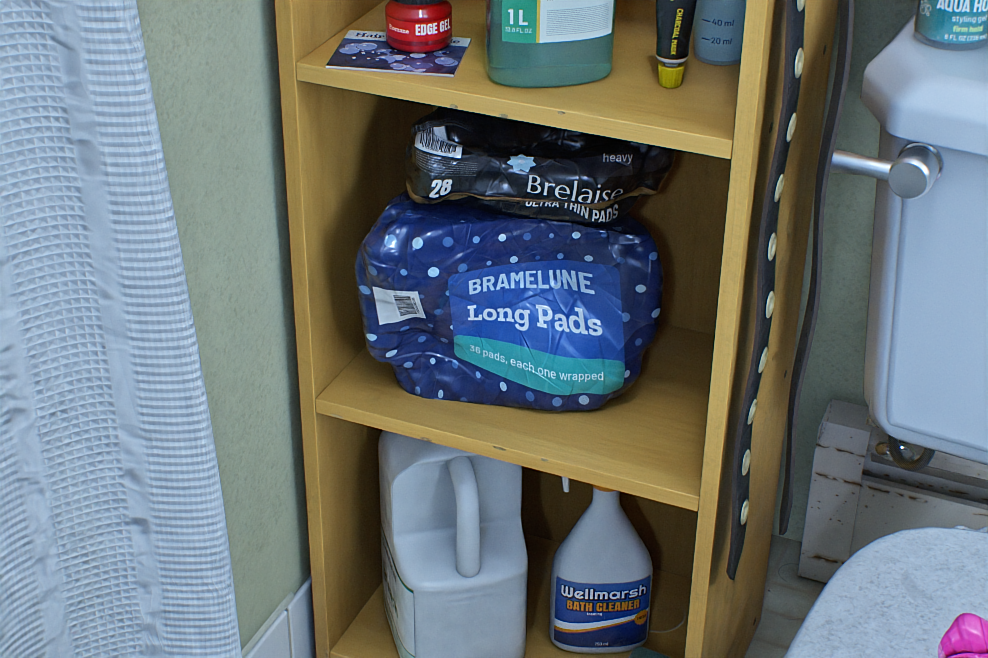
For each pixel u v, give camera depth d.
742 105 1.223
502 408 1.536
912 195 1.257
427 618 1.624
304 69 1.369
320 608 1.686
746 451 1.404
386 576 1.712
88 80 1.136
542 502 1.857
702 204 1.588
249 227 1.431
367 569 1.765
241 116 1.376
